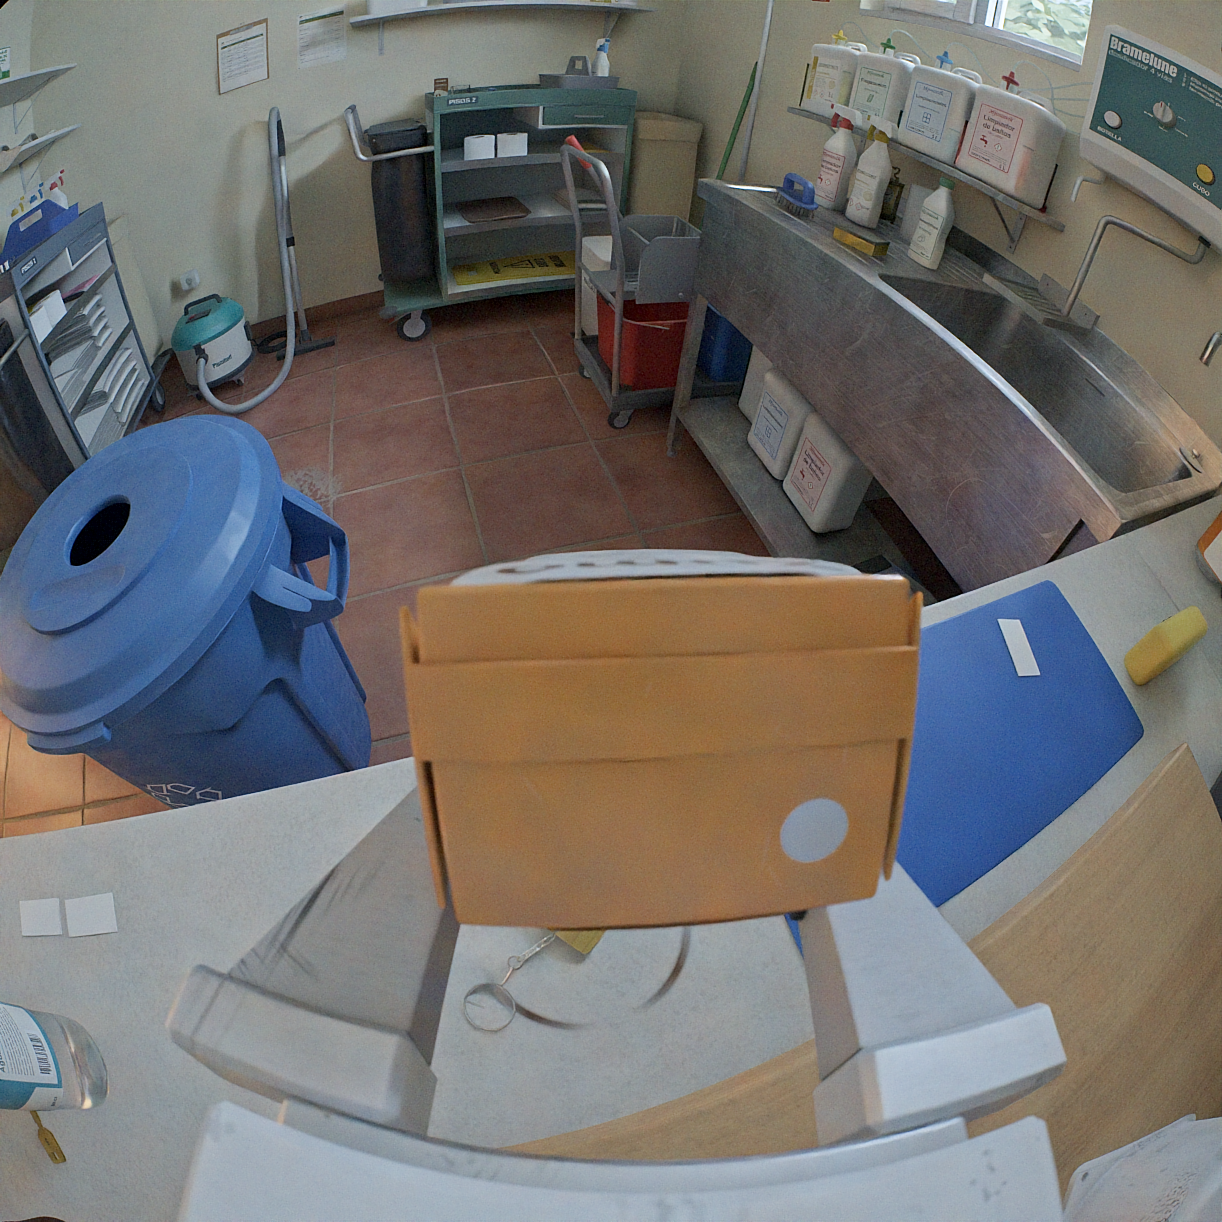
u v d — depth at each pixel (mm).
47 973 175
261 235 1852
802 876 53
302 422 1861
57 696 448
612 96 1517
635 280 1667
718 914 53
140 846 244
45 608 489
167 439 690
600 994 240
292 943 56
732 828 52
